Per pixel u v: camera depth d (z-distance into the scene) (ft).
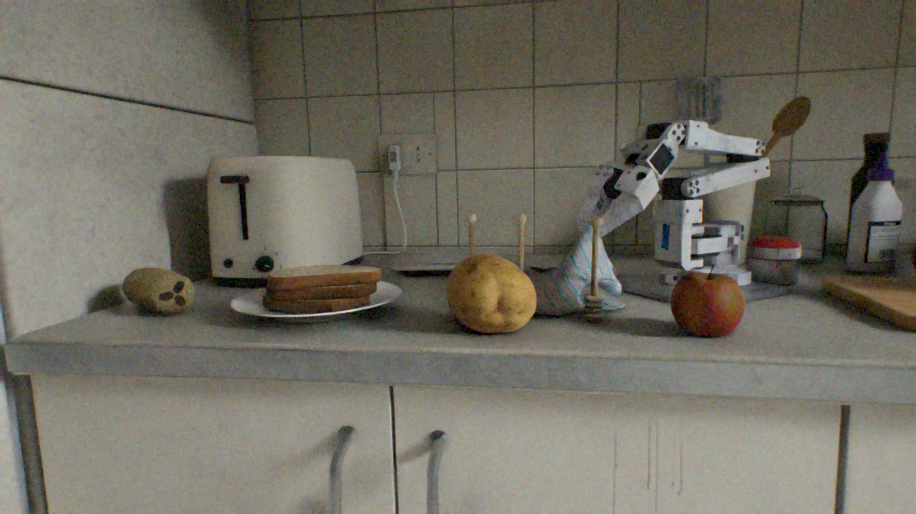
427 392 1.695
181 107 2.820
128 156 2.461
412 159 3.495
